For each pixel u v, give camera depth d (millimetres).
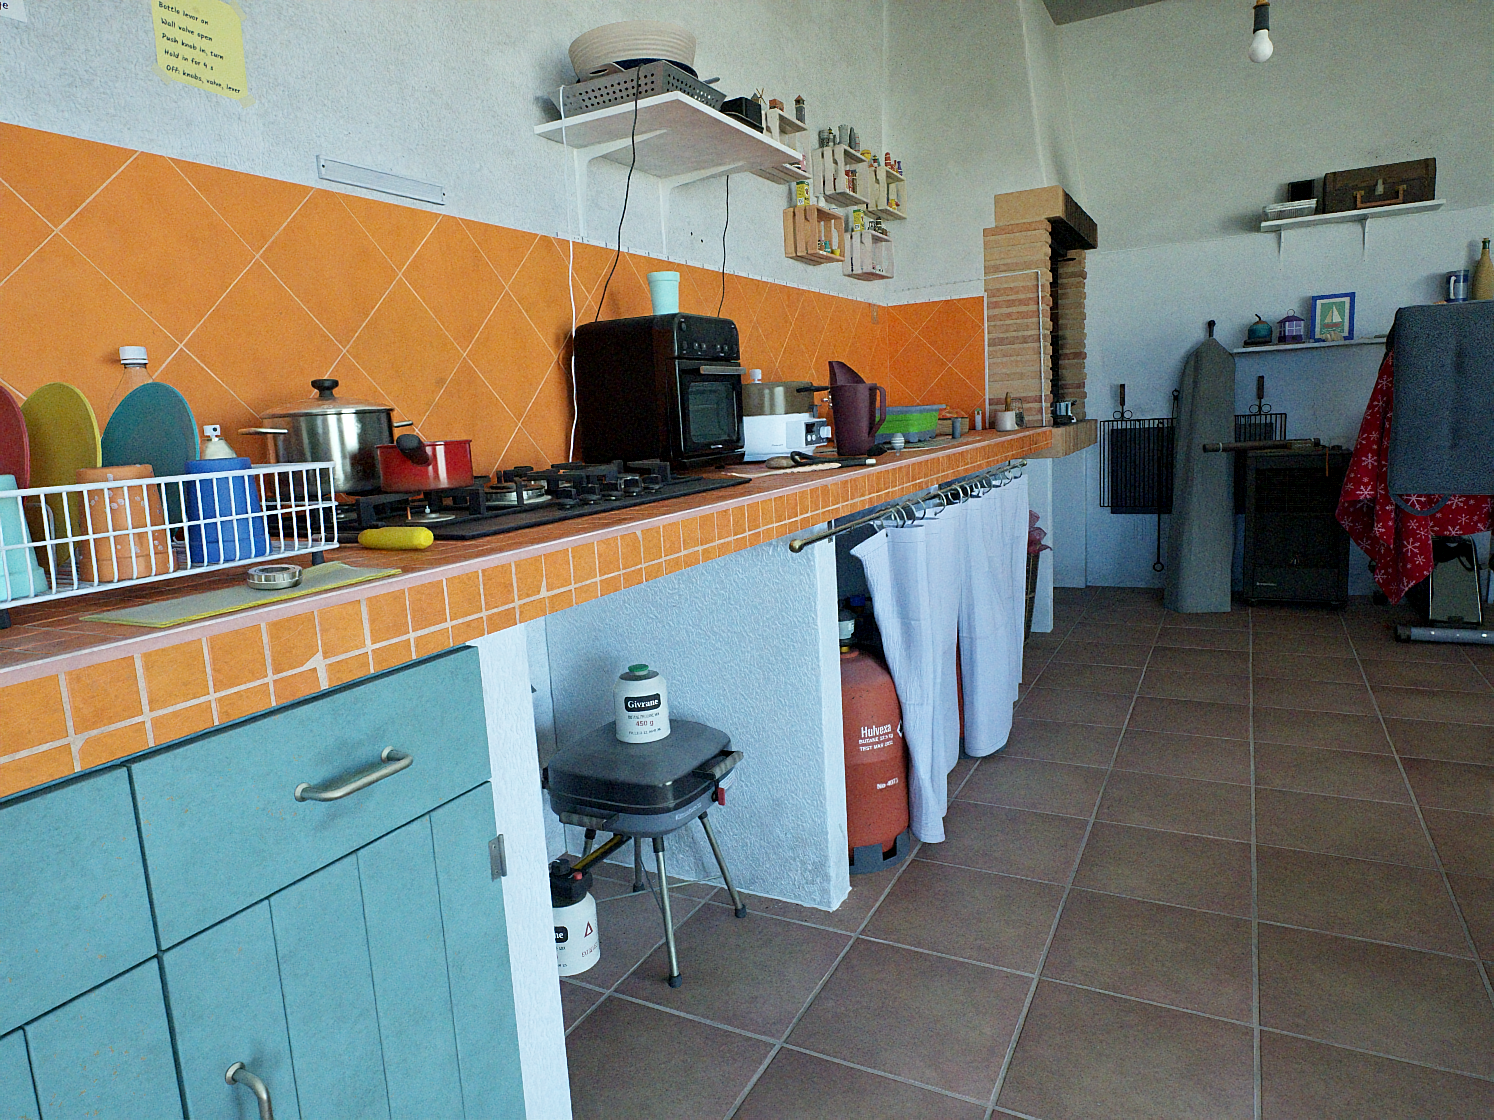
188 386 1483
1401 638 3742
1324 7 4311
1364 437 3730
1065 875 2103
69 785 674
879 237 3921
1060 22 4797
